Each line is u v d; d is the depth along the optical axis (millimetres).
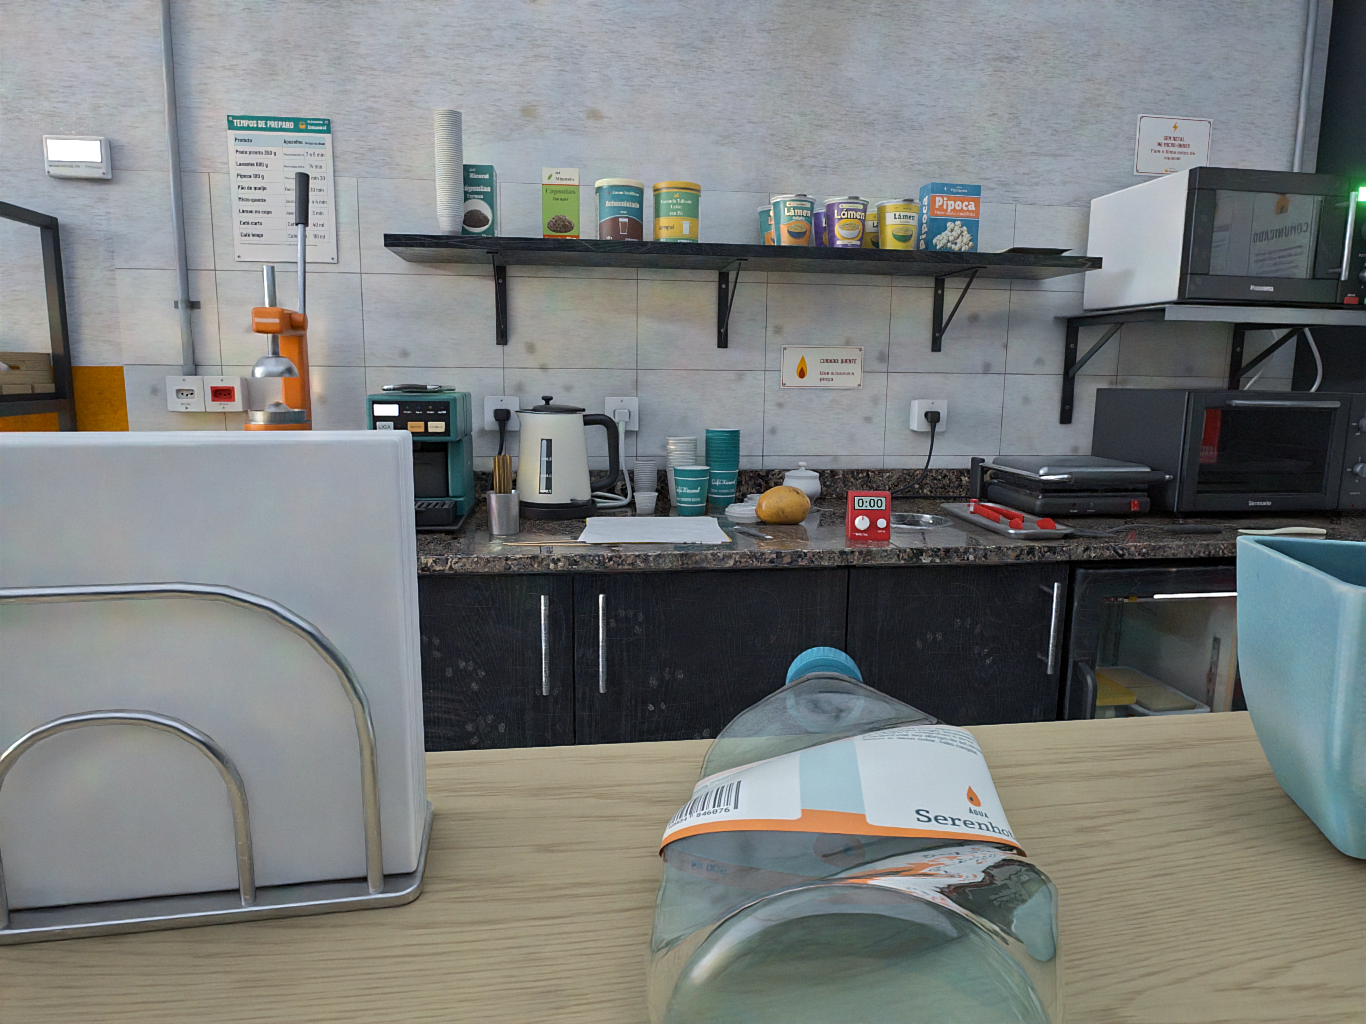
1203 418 1736
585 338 1925
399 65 1784
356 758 233
